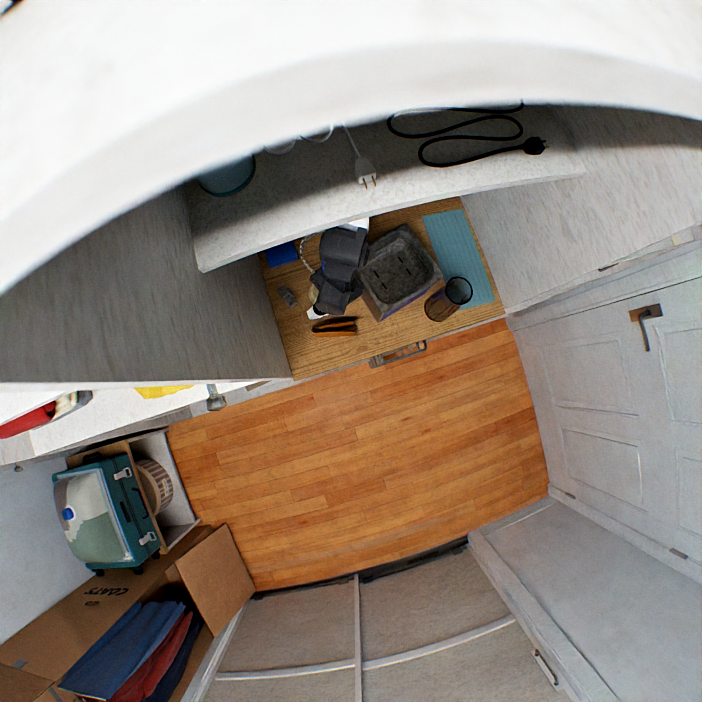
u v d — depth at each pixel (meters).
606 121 0.331
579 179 0.449
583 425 1.319
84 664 0.769
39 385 0.128
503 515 1.768
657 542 0.850
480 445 1.788
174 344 0.301
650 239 0.351
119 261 0.231
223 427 1.803
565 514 1.513
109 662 0.801
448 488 1.779
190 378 0.316
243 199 0.423
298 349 0.916
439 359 1.811
